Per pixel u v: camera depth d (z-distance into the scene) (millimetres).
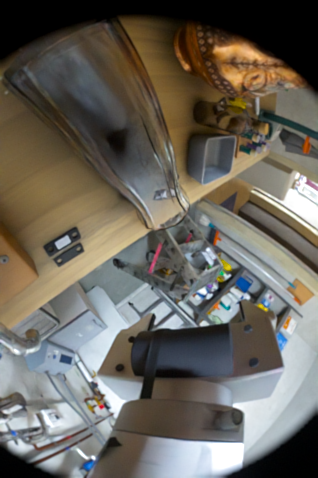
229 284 1760
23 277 150
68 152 140
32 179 133
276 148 881
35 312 727
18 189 129
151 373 84
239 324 105
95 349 1302
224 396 69
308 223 2379
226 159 266
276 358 68
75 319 771
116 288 1993
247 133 240
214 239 2051
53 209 165
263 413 1055
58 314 792
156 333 107
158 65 120
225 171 276
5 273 134
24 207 143
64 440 377
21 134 102
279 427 779
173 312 1955
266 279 1673
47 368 691
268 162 1164
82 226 201
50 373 743
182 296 1181
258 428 950
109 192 197
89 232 213
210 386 73
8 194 125
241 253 1835
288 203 2722
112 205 211
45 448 272
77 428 540
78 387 939
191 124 203
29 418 369
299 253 2332
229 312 1924
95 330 943
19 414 63
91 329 908
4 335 115
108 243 245
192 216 2138
